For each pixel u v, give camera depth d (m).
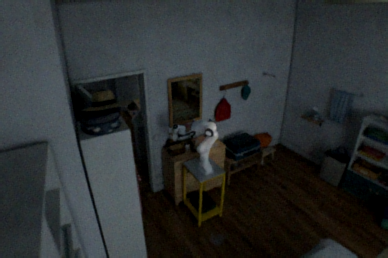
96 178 1.549
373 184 2.807
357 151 3.036
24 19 1.101
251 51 3.619
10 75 1.150
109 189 1.619
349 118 3.257
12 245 0.668
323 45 3.450
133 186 1.698
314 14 3.484
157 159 3.493
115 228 1.757
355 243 2.444
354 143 3.237
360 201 3.010
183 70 3.208
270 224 2.864
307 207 3.046
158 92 3.153
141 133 4.159
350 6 2.955
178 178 3.172
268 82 4.002
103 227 1.706
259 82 3.904
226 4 3.172
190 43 3.127
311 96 3.825
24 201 0.855
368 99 2.961
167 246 2.711
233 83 3.638
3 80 1.142
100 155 1.509
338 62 3.275
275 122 4.441
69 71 2.601
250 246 2.601
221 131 3.869
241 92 3.791
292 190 3.394
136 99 6.898
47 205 1.266
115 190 1.643
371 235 2.505
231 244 2.657
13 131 1.237
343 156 3.393
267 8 3.500
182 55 3.132
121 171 1.614
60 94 1.288
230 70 3.553
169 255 2.593
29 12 1.101
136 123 4.246
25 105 1.225
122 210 1.728
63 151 1.394
